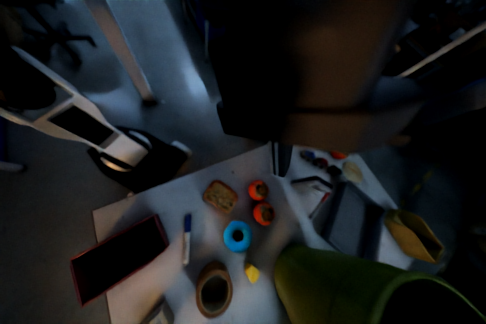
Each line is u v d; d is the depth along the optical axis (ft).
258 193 1.376
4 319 2.289
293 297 0.912
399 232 1.678
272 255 1.355
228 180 1.528
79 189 3.152
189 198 1.368
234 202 1.414
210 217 1.350
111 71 4.460
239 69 0.226
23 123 1.109
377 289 0.597
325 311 0.678
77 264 0.880
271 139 0.277
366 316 0.547
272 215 1.328
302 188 1.561
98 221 1.142
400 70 6.767
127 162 1.807
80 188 3.163
